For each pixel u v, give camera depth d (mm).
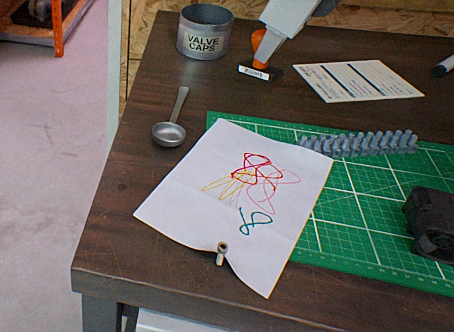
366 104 640
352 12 835
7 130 1932
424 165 534
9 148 1835
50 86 2229
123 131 577
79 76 2315
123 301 421
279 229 447
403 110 630
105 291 418
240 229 446
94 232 443
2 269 1375
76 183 1678
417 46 790
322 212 469
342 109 629
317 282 406
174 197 483
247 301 388
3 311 1268
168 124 571
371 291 402
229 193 486
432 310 391
